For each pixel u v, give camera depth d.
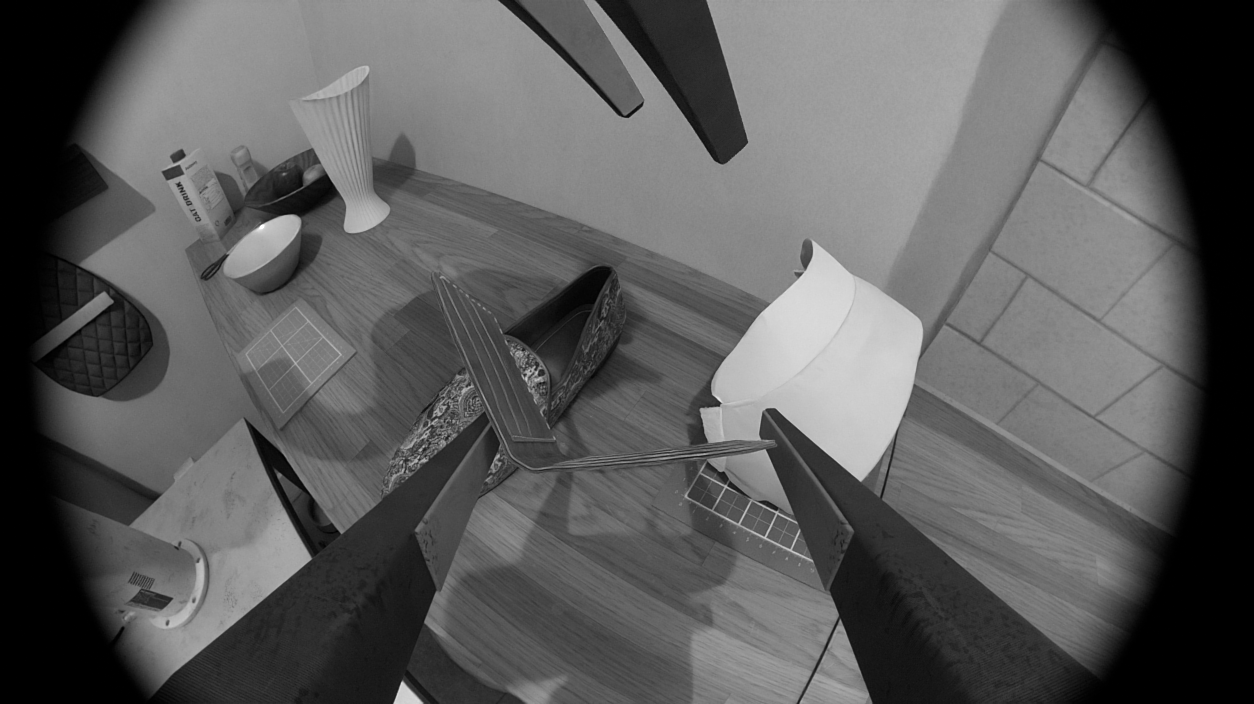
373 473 0.337
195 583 0.305
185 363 0.684
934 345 0.379
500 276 0.509
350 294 0.488
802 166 0.364
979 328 0.330
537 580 0.290
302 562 0.368
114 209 0.428
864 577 0.063
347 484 0.326
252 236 0.494
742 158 0.396
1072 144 0.178
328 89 0.461
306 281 0.507
